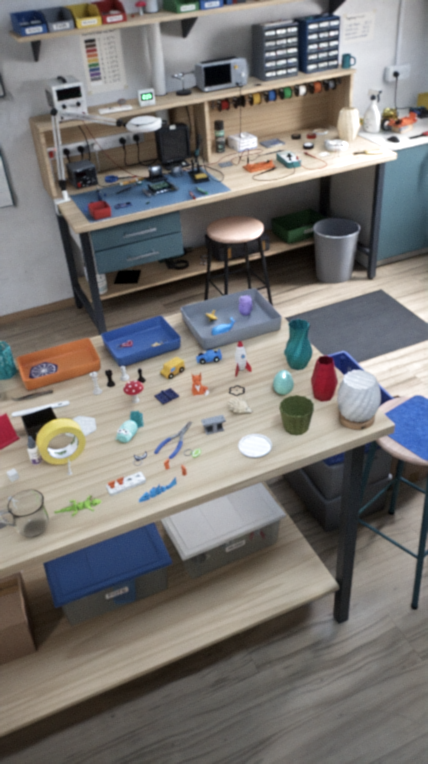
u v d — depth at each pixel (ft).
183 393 6.272
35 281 13.057
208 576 7.327
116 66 11.533
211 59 12.124
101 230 10.641
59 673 6.544
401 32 13.268
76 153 11.896
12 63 10.882
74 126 11.731
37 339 12.713
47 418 6.054
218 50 12.088
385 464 8.325
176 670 7.261
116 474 5.480
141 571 6.840
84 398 6.310
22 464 5.648
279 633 7.530
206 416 5.986
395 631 7.456
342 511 6.560
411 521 8.667
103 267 11.000
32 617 7.063
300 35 12.136
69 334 12.779
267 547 7.585
